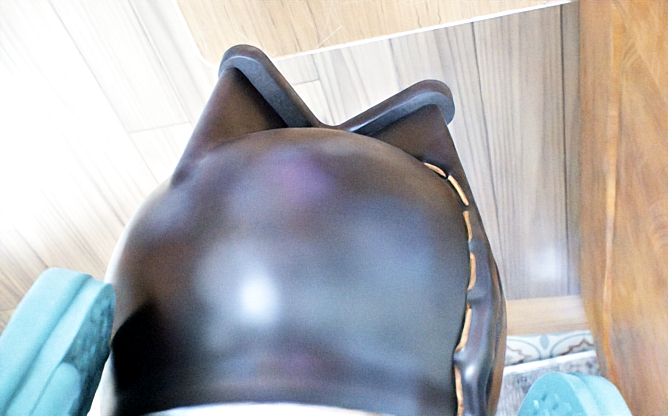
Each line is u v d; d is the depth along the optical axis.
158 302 0.110
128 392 0.106
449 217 0.125
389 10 0.244
